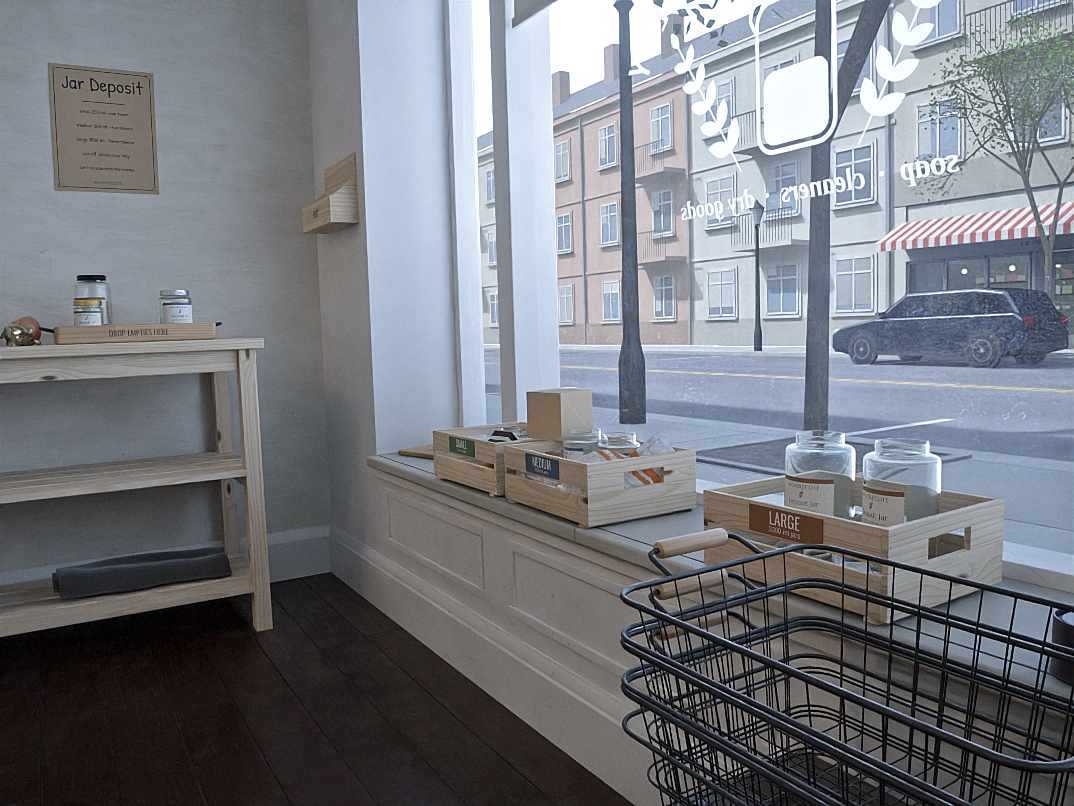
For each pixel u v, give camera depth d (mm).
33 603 2079
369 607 2389
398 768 1495
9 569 2273
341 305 2515
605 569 1414
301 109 2627
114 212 2360
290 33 2591
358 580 2513
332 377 2643
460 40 2363
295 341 2666
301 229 2653
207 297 2513
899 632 900
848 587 843
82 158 2304
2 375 1871
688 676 652
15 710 1748
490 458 1704
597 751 1443
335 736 1621
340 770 1491
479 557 1811
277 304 2628
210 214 2502
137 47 2361
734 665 1158
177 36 2416
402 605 2207
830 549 859
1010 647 844
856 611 948
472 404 2459
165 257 2442
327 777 1468
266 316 2612
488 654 1784
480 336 2459
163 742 1604
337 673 1926
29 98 2226
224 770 1496
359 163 2297
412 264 2364
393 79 2297
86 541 2375
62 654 2067
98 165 2327
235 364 2150
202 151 2477
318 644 2111
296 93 2615
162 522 2484
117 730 1655
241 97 2526
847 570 953
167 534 2493
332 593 2527
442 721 1675
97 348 1948
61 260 2296
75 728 1665
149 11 2371
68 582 2062
